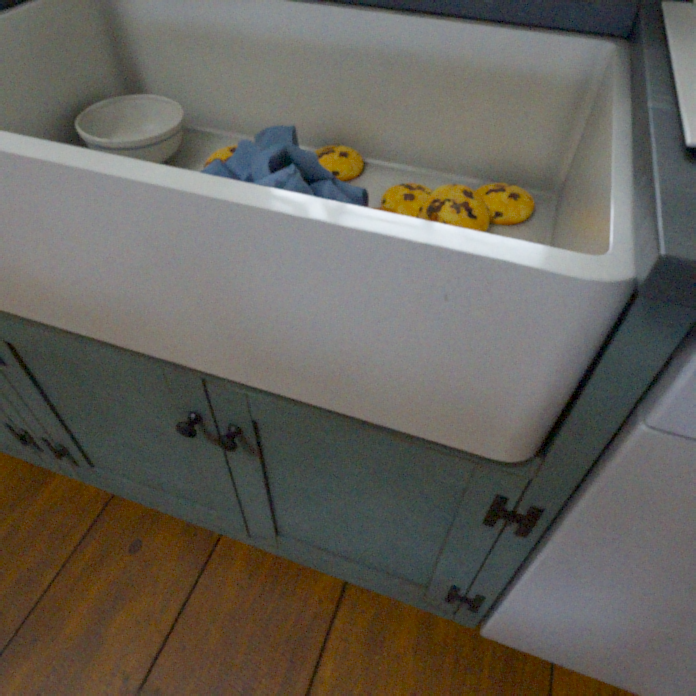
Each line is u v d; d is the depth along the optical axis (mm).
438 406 464
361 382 478
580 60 633
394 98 739
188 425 660
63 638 966
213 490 852
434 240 346
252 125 844
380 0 673
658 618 626
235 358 521
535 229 701
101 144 713
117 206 420
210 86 822
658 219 309
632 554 548
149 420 762
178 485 911
